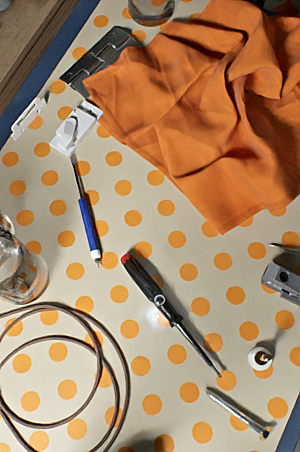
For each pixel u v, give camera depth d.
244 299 0.498
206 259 0.513
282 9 1.517
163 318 0.497
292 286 0.465
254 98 0.567
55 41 0.610
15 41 0.820
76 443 0.465
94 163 0.555
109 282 0.511
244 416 0.457
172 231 0.525
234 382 0.474
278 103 0.557
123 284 0.510
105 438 0.461
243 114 0.510
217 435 0.460
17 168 0.558
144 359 0.485
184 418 0.467
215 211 0.517
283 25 0.571
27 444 0.467
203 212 0.519
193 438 0.461
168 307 0.485
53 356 0.491
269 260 0.509
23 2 0.845
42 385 0.483
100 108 0.569
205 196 0.521
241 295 0.499
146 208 0.534
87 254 0.522
